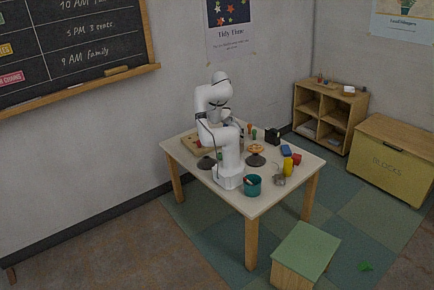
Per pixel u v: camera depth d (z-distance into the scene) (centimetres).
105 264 145.6
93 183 158.6
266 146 150.9
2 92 107.5
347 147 209.5
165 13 141.4
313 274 103.4
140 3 128.5
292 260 110.7
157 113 166.5
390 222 152.5
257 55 194.7
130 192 178.4
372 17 172.0
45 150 132.5
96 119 144.0
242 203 114.5
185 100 174.8
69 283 134.3
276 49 203.5
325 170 204.5
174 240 159.8
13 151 122.0
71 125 136.4
